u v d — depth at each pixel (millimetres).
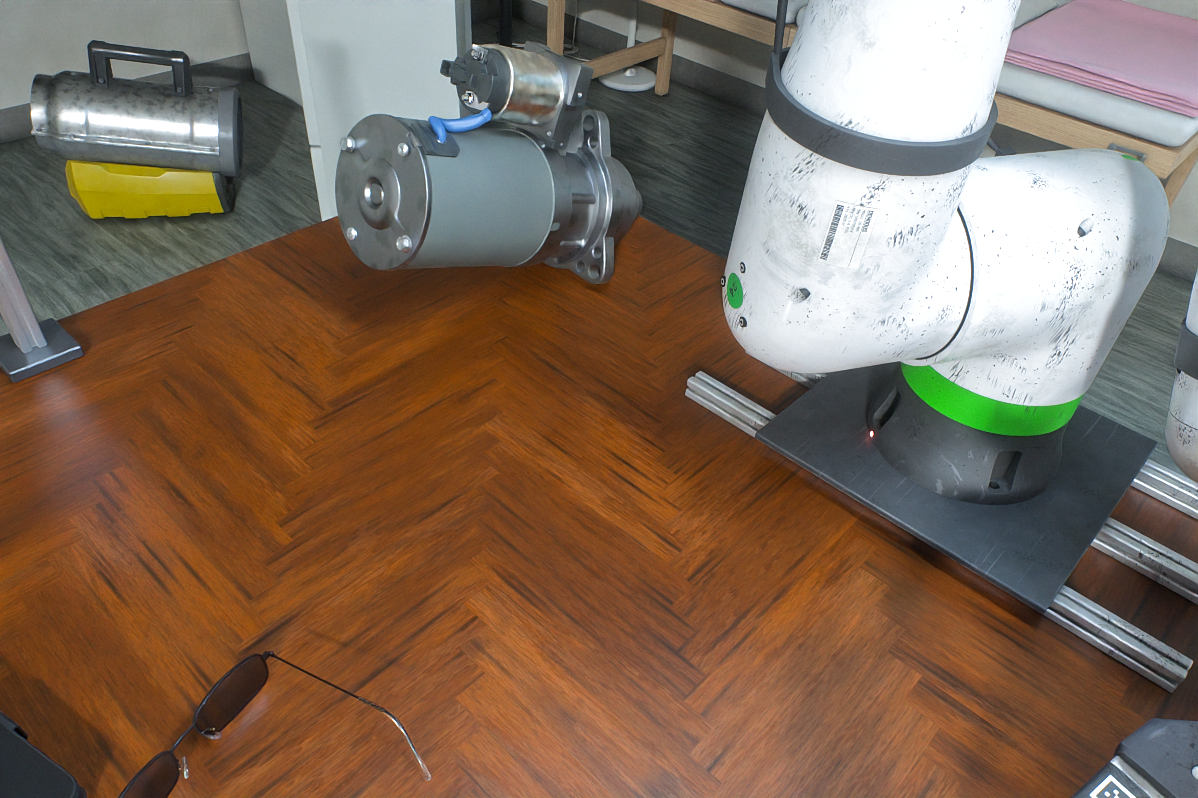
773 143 493
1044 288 558
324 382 796
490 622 615
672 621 625
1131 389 2179
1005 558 655
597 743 553
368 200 764
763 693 587
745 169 2968
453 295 912
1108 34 2104
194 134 2339
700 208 2742
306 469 713
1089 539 675
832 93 451
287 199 2619
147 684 564
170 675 570
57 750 529
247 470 709
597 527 686
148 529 658
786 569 667
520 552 663
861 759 556
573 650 602
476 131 792
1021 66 1946
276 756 534
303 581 631
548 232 841
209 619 603
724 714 573
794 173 484
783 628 627
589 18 3684
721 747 556
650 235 1030
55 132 2260
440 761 538
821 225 489
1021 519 686
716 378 836
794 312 533
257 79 3246
